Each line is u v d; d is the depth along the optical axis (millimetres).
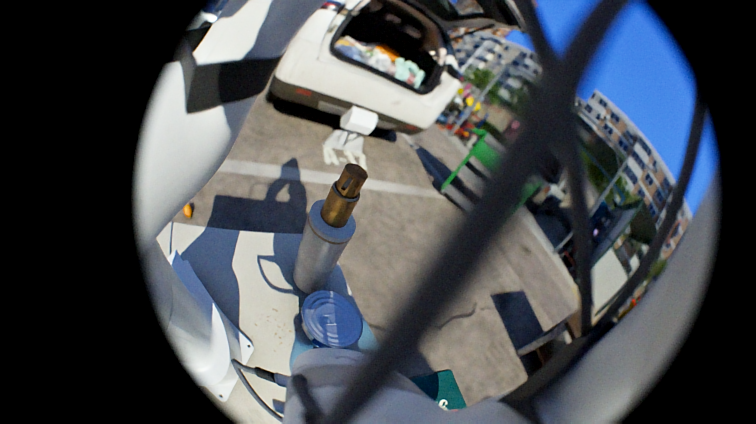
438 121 5656
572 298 2544
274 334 169
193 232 142
